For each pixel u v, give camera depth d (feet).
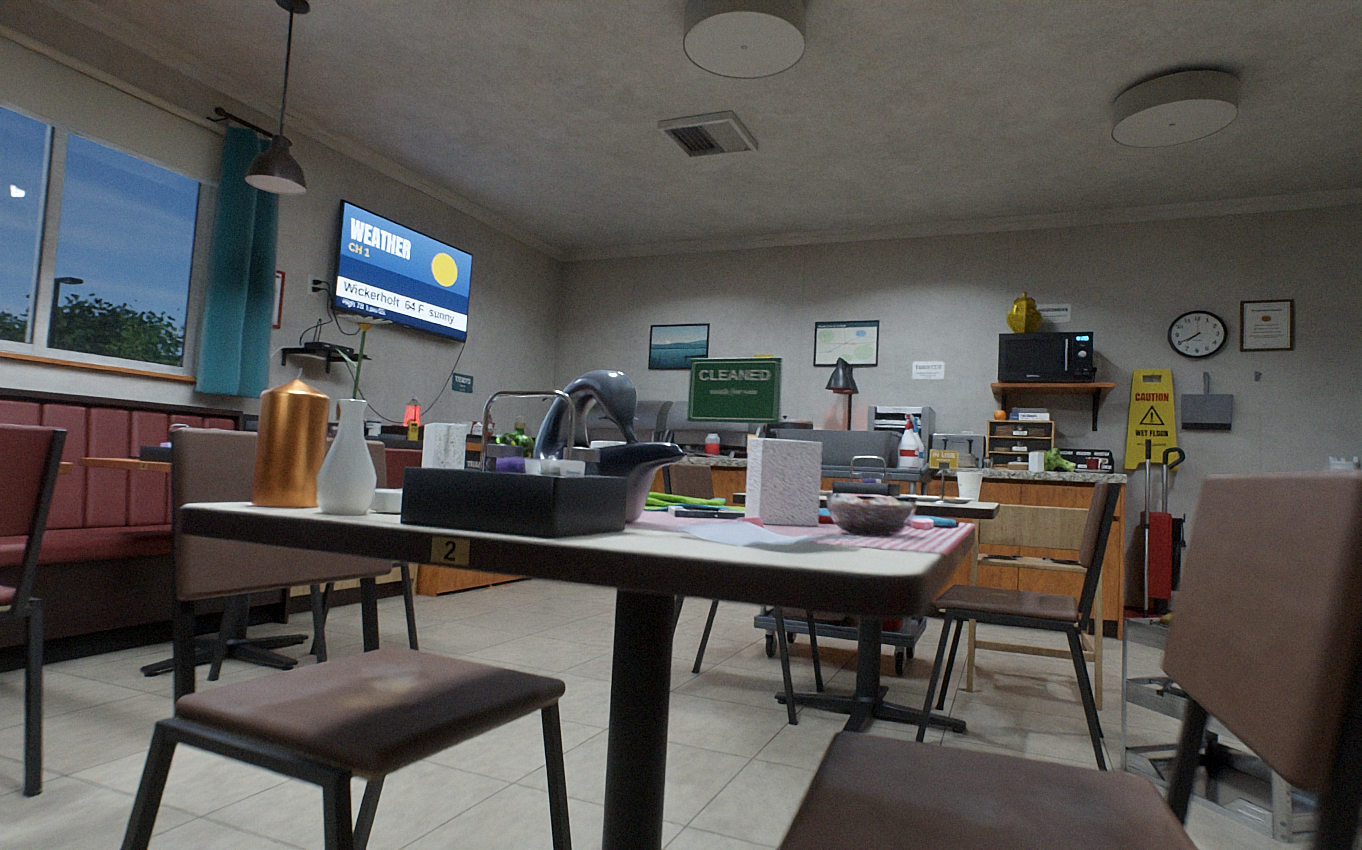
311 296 13.481
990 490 14.102
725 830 5.431
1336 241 14.227
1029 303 15.527
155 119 10.955
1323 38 9.628
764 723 7.838
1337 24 9.351
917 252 17.183
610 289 20.196
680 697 8.605
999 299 16.422
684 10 9.585
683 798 5.932
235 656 9.313
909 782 2.847
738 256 18.862
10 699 7.487
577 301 20.562
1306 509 2.108
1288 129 11.959
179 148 11.264
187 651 3.547
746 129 12.825
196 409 11.282
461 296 16.719
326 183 13.713
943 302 16.872
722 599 1.797
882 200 15.800
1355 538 1.887
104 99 10.367
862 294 17.589
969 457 14.420
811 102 11.796
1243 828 5.926
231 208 11.773
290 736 3.093
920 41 10.004
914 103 11.659
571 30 10.149
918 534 2.926
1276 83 10.664
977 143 12.917
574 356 20.451
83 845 4.862
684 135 13.167
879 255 17.512
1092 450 15.236
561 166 14.837
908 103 11.668
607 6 9.579
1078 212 15.823
